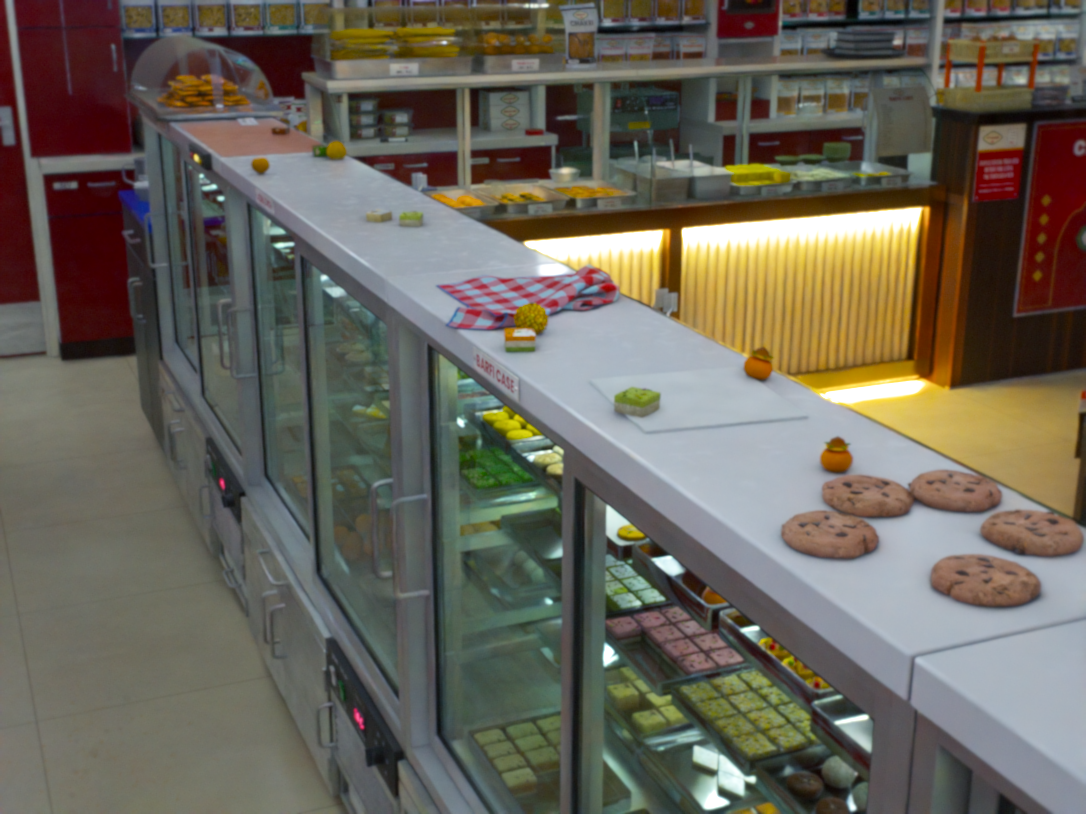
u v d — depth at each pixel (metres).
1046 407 5.577
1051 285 5.820
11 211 6.012
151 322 4.708
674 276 5.267
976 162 5.498
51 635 3.765
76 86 5.913
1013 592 1.083
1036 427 5.352
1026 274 5.753
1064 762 0.883
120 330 6.159
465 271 2.156
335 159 3.187
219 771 3.157
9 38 5.818
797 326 5.587
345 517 3.169
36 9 5.771
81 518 4.512
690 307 5.371
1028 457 5.047
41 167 5.829
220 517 3.825
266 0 6.164
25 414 5.478
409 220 2.469
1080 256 5.835
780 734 1.621
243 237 3.247
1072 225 5.771
